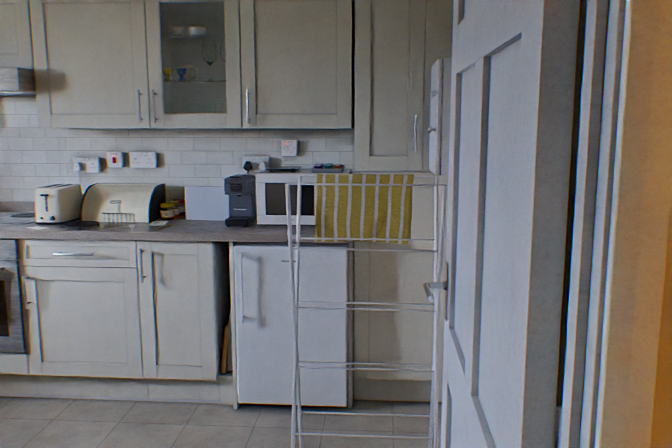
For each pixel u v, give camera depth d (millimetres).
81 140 3589
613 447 644
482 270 1158
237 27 3118
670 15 573
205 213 3365
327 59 3119
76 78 3225
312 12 3089
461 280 1457
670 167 595
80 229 3083
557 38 696
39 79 3232
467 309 1257
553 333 749
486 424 1084
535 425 769
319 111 3163
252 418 3068
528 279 744
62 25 3187
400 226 2299
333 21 3088
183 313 3111
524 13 781
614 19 600
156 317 3124
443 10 2864
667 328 634
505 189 957
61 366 3195
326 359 3066
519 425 782
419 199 3017
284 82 3152
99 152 3592
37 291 3148
